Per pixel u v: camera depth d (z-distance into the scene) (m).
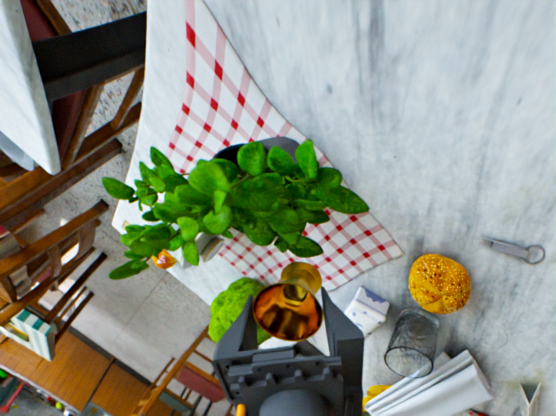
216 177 0.148
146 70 0.289
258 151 0.192
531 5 0.190
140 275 1.966
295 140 0.301
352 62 0.230
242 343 0.234
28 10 0.510
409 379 0.586
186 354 2.000
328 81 0.244
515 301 0.397
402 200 0.336
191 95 0.290
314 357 0.214
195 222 0.179
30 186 0.745
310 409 0.220
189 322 2.372
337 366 0.220
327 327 0.262
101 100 0.949
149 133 0.343
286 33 0.231
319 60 0.236
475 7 0.195
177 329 2.550
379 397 0.630
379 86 0.236
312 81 0.248
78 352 3.507
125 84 0.880
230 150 0.270
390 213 0.361
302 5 0.218
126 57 0.503
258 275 0.569
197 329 2.433
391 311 0.536
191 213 0.162
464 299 0.400
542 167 0.244
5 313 1.054
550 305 0.369
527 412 0.545
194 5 0.240
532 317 0.405
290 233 0.306
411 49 0.214
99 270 2.048
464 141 0.248
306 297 0.291
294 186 0.227
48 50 0.426
